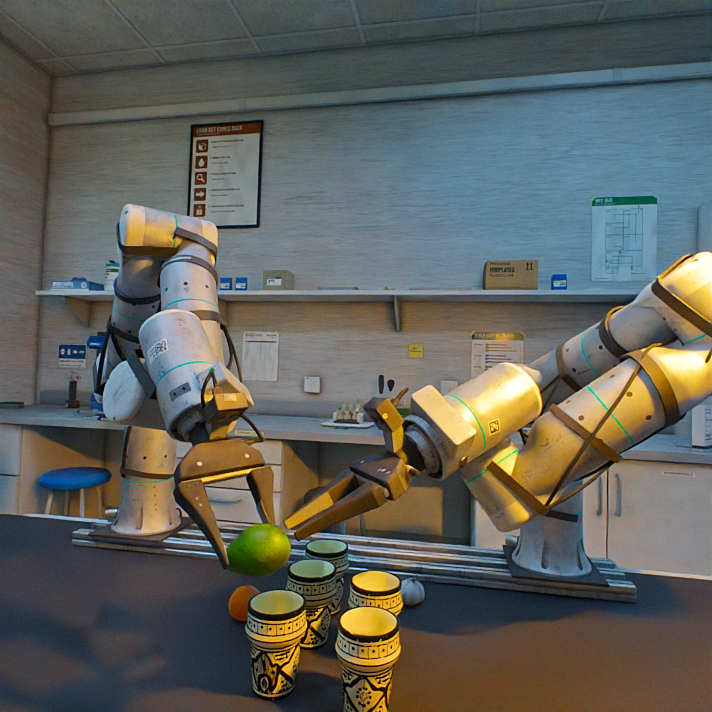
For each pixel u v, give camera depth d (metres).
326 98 2.720
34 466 2.388
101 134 3.026
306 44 2.738
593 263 2.459
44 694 0.639
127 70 3.010
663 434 2.341
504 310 2.533
